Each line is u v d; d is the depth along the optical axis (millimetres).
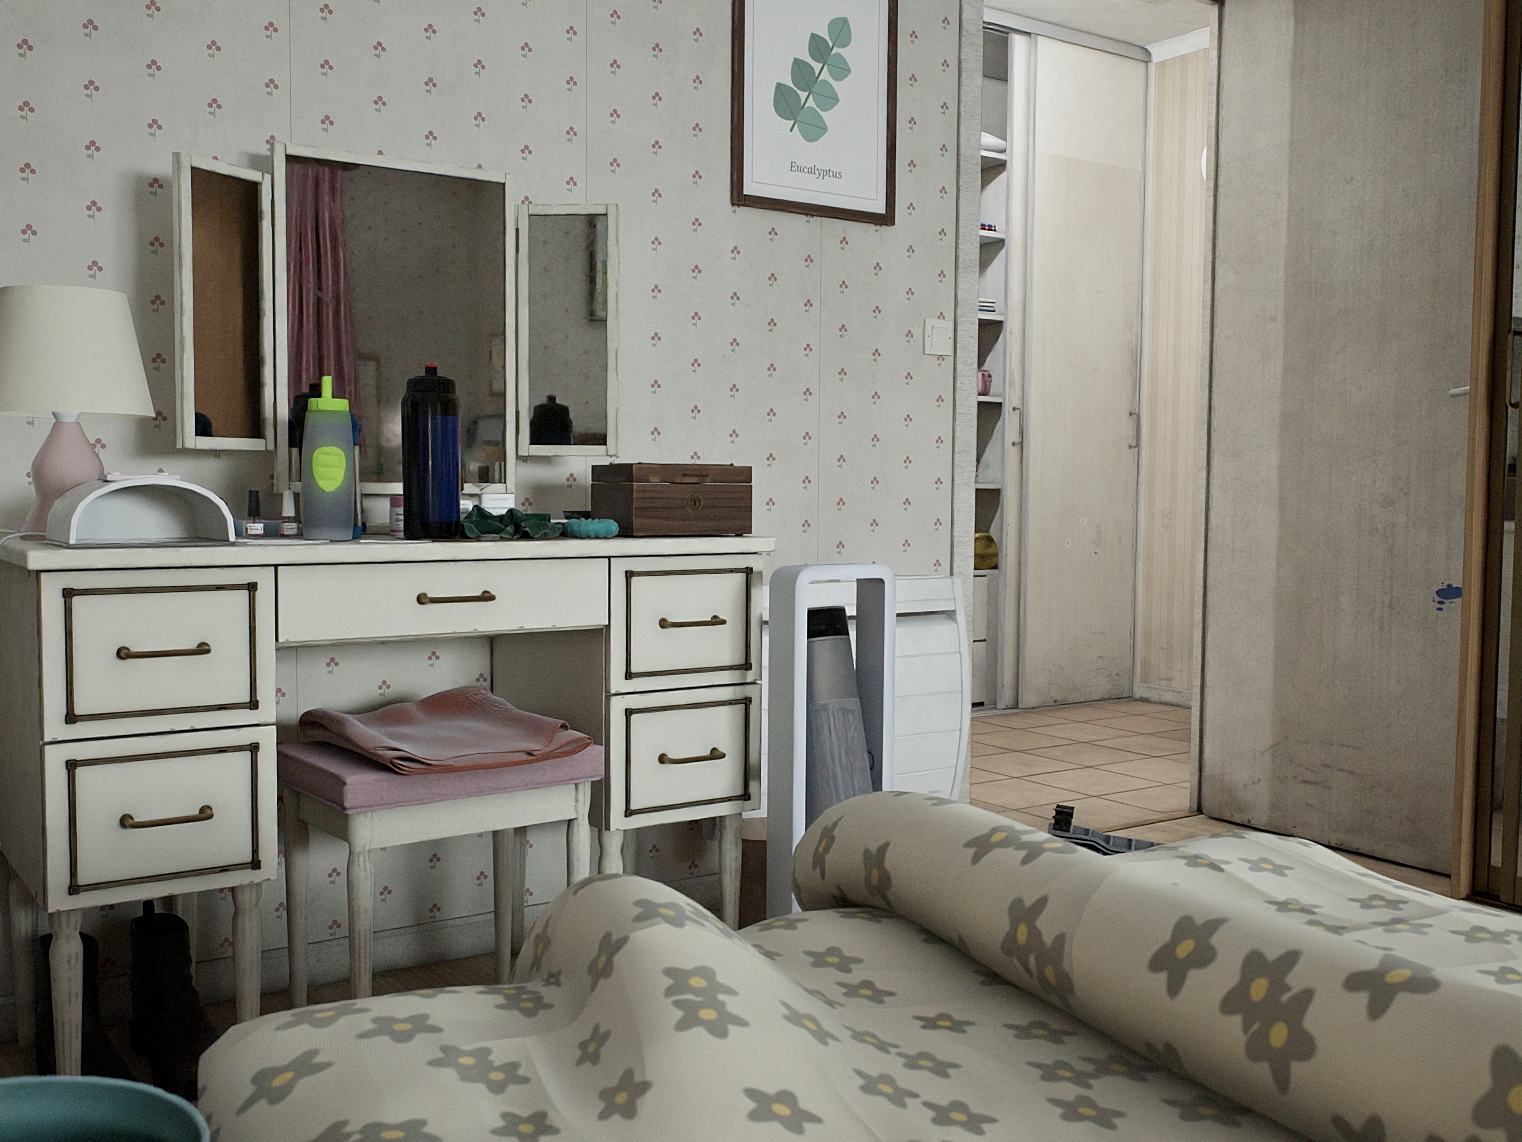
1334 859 1079
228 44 2296
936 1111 639
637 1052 658
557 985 786
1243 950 645
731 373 2860
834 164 2962
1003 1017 751
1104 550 5664
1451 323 3134
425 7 2472
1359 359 3323
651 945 728
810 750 2294
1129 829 3600
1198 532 3766
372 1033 692
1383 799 3301
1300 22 3431
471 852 2604
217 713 1916
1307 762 3467
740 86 2815
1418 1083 551
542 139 2606
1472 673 2678
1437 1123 542
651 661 2285
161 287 2260
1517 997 544
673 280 2774
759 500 2913
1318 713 3438
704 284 2814
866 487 3065
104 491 1829
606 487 2372
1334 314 3374
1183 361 5552
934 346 3136
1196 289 5494
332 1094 635
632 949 730
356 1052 672
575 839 2161
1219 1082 651
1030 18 5272
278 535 2215
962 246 3163
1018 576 5461
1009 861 806
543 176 2611
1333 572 3394
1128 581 5751
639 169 2720
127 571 1844
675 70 2752
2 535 2154
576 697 2335
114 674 1842
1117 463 5679
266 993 2400
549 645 2409
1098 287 5566
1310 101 3414
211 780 1916
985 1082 669
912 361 3117
